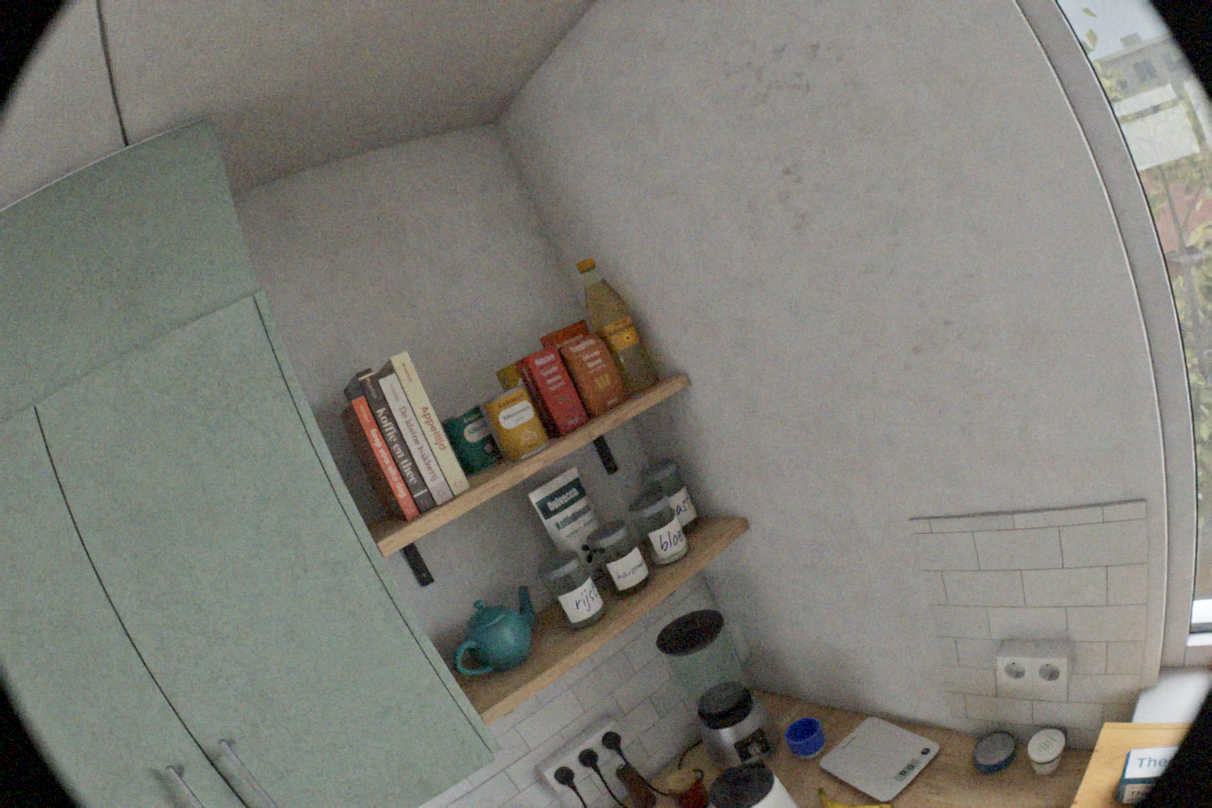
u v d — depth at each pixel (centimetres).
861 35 61.1
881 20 57.9
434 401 112.5
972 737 86.6
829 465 96.5
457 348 116.6
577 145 111.5
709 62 80.8
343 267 106.1
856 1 59.0
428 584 104.7
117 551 51.3
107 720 45.0
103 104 47.8
